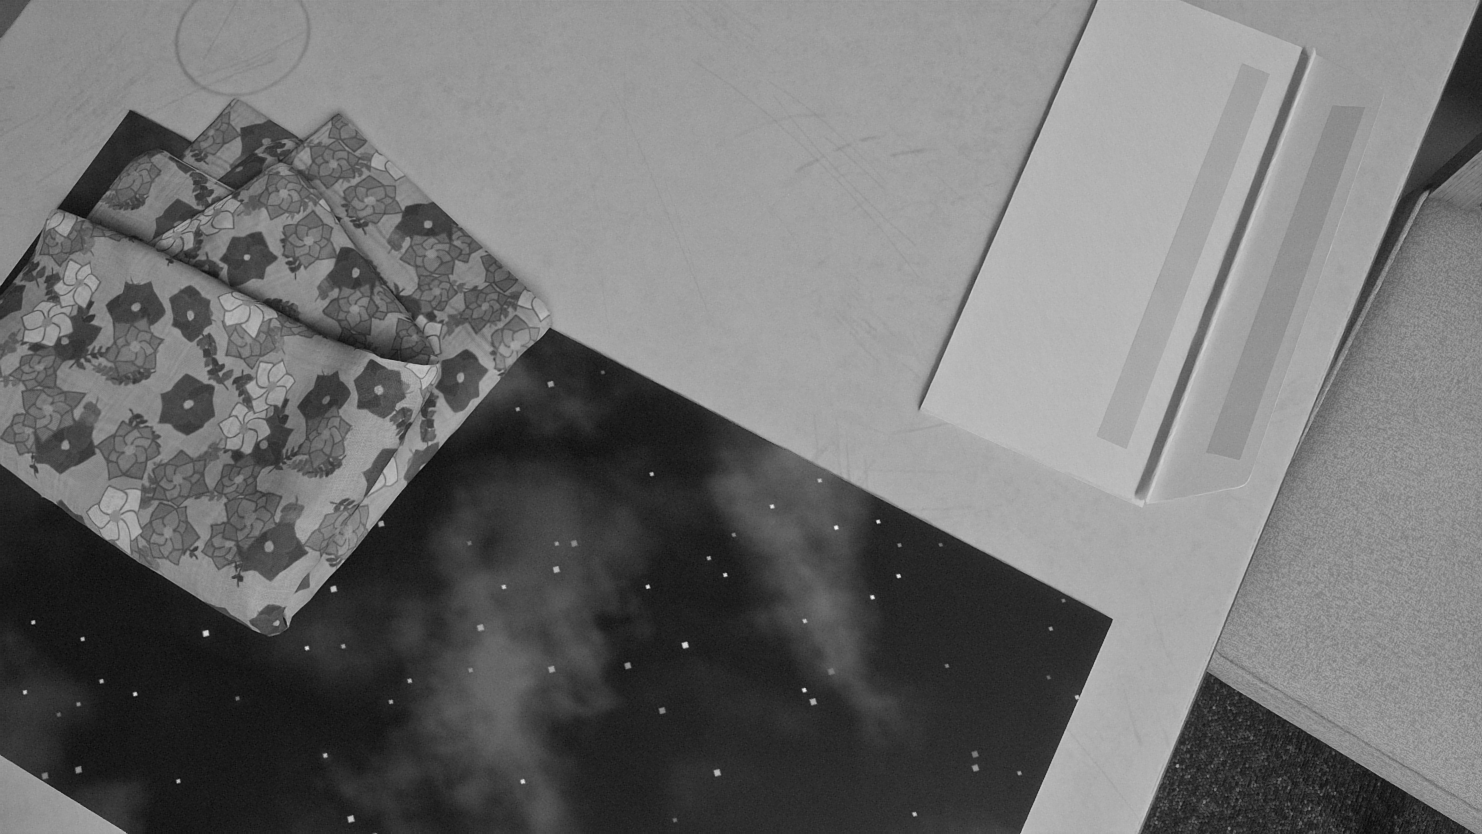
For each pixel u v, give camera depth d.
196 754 0.457
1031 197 0.518
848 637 0.470
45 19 0.548
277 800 0.453
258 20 0.548
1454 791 0.823
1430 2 0.550
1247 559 0.481
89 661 0.467
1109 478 0.485
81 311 0.490
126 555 0.478
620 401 0.496
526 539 0.480
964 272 0.514
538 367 0.500
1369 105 0.512
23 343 0.483
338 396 0.458
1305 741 1.288
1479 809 0.821
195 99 0.537
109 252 0.492
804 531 0.481
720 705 0.462
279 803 0.453
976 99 0.537
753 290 0.512
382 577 0.476
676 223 0.520
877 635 0.470
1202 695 1.301
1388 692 0.832
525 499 0.485
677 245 0.517
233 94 0.537
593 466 0.488
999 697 0.463
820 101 0.536
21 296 0.496
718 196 0.524
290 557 0.447
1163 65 0.536
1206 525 0.484
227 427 0.473
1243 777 1.278
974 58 0.542
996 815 0.452
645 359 0.503
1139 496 0.487
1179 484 0.478
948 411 0.492
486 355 0.485
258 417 0.473
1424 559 0.859
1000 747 0.458
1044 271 0.509
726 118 0.534
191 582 0.453
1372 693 0.832
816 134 0.532
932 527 0.481
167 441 0.471
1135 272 0.509
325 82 0.539
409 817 0.451
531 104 0.536
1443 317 0.904
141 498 0.460
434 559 0.478
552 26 0.547
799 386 0.500
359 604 0.473
